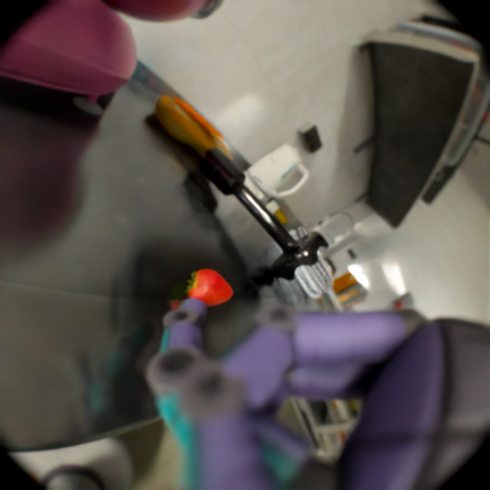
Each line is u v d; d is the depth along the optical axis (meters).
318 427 0.916
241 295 0.149
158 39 0.238
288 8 0.217
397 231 1.540
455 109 0.197
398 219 0.996
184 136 0.240
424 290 1.206
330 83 0.459
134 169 0.122
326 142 0.727
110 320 0.056
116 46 0.062
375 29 0.229
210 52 0.313
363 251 1.762
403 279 1.389
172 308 0.086
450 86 0.162
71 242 0.057
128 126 0.149
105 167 0.095
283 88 0.462
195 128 0.252
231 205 0.282
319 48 0.336
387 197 0.988
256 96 0.472
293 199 1.066
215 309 0.113
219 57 0.332
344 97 0.519
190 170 0.224
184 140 0.245
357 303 1.653
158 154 0.173
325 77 0.436
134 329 0.062
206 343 0.089
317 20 0.248
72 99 0.086
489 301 0.656
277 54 0.351
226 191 0.234
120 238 0.082
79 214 0.066
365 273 1.686
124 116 0.152
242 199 0.233
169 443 0.440
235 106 0.488
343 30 0.269
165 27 0.216
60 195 0.059
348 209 1.453
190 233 0.141
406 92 0.327
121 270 0.073
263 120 0.562
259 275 0.208
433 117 0.296
